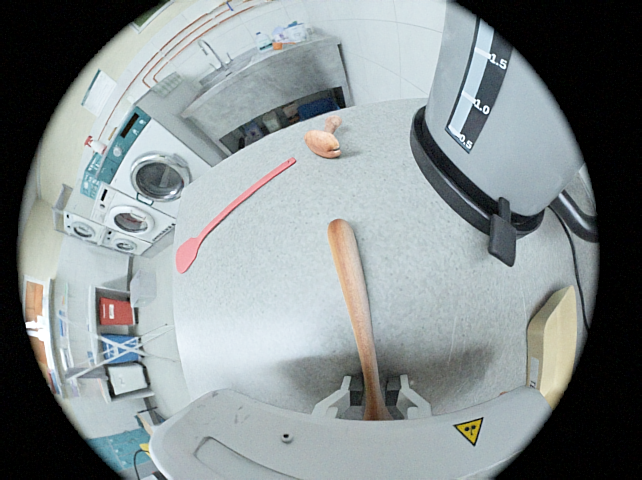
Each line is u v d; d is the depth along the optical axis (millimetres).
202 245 190
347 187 148
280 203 165
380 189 138
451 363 86
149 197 884
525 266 73
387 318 113
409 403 63
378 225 131
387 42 212
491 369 67
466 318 91
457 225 109
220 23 298
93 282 1270
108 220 870
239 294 156
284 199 165
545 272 57
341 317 124
